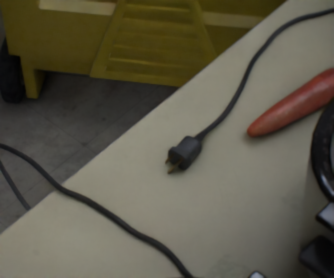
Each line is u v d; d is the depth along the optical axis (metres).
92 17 2.274
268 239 1.144
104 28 2.292
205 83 1.324
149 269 1.125
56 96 2.610
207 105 1.296
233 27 2.208
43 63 2.466
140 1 2.215
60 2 2.279
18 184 2.411
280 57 1.350
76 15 2.280
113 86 2.624
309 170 1.000
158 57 2.293
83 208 1.191
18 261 1.143
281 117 1.237
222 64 1.347
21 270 1.134
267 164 1.221
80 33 2.320
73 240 1.159
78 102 2.591
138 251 1.143
